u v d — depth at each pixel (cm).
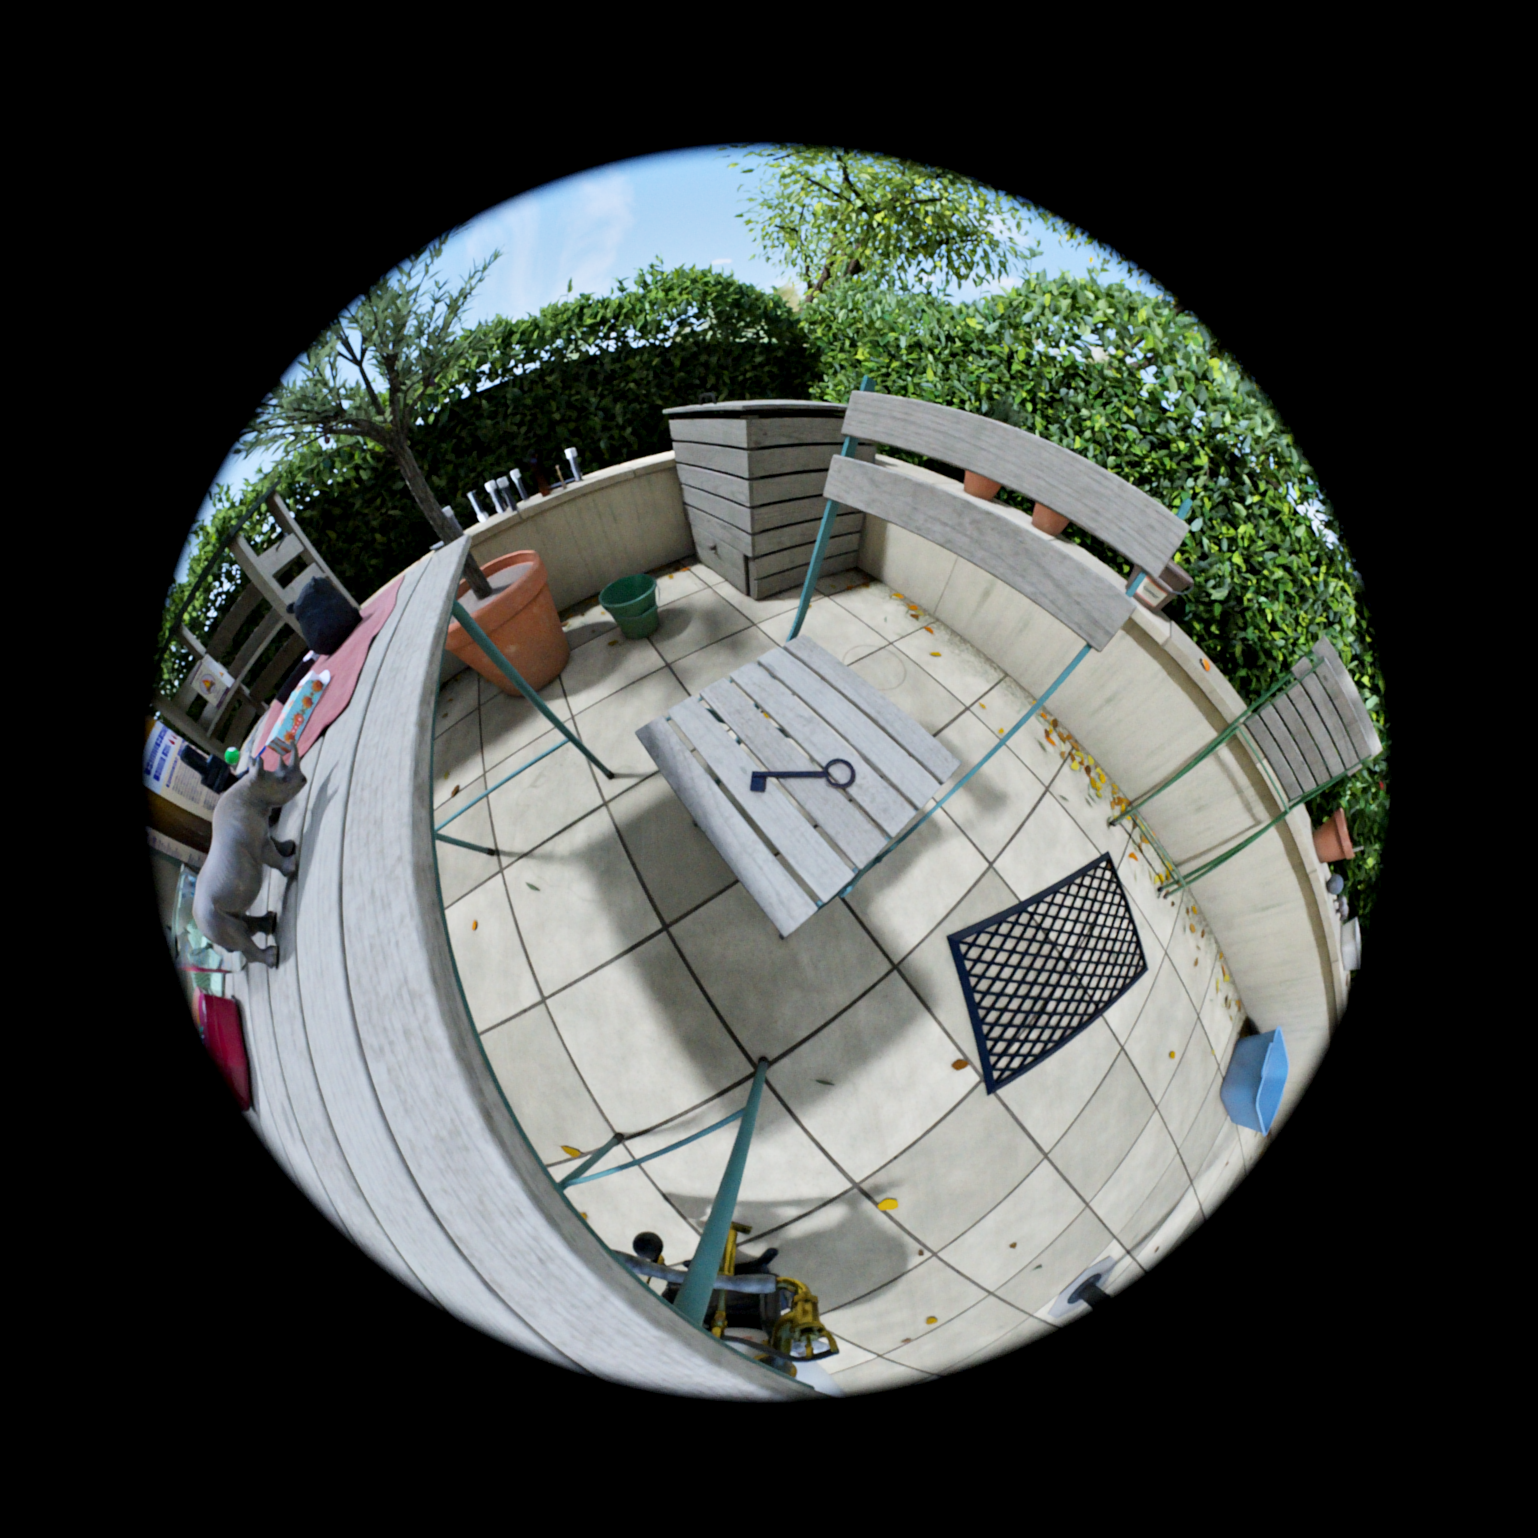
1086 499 14.9
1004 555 23.4
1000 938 66.8
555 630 102.3
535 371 61.5
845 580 141.7
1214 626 46.1
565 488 95.5
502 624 77.9
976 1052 53.6
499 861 77.6
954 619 120.5
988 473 20.1
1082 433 54.6
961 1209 31.0
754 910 73.1
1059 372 39.7
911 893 73.9
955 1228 27.8
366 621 19.5
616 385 86.3
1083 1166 28.0
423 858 8.7
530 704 106.4
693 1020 60.8
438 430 58.4
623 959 66.9
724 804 36.7
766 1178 41.5
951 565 106.4
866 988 63.7
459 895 71.6
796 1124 48.7
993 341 45.6
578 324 52.3
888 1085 52.2
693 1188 39.5
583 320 51.7
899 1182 38.6
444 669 113.5
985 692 106.8
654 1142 45.3
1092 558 67.9
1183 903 61.4
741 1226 33.6
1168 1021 43.3
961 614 116.1
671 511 131.4
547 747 96.6
